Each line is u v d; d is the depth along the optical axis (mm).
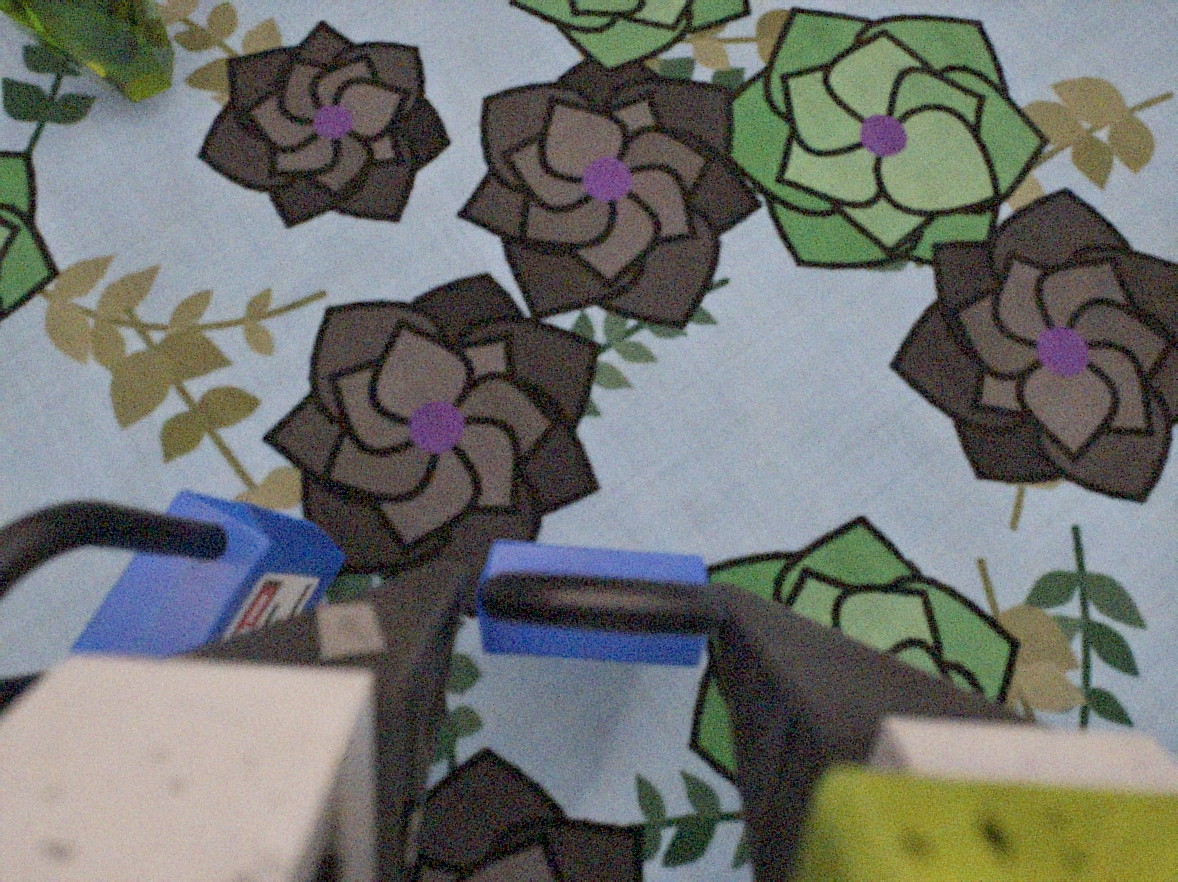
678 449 177
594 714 163
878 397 181
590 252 187
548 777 160
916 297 188
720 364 182
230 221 185
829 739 70
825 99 199
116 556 167
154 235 184
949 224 192
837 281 188
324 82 195
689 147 194
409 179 190
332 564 161
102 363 176
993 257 191
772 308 185
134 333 178
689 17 203
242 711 52
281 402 176
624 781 160
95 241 183
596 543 171
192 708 52
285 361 178
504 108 195
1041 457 180
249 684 54
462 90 196
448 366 179
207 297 181
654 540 172
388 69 196
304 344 179
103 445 172
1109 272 191
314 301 181
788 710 81
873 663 91
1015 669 169
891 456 178
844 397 181
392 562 169
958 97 201
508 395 178
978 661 169
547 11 202
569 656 123
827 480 176
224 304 180
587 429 177
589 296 184
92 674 54
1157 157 199
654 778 161
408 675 75
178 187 187
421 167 190
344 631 84
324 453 173
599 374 180
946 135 198
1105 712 167
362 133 192
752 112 197
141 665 55
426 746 89
